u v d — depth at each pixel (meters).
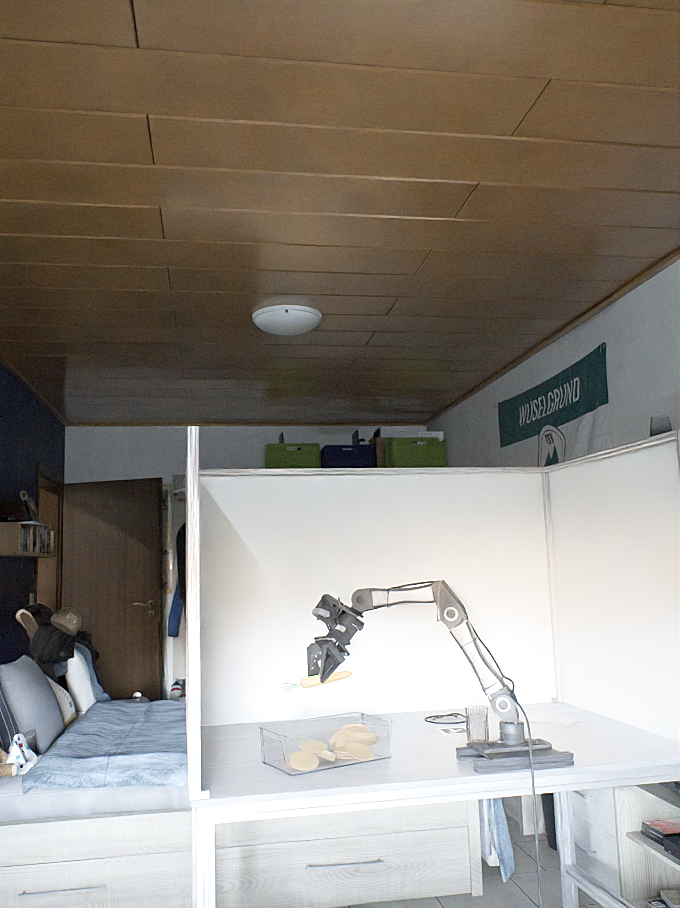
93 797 2.935
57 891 2.790
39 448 5.505
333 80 2.001
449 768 2.016
